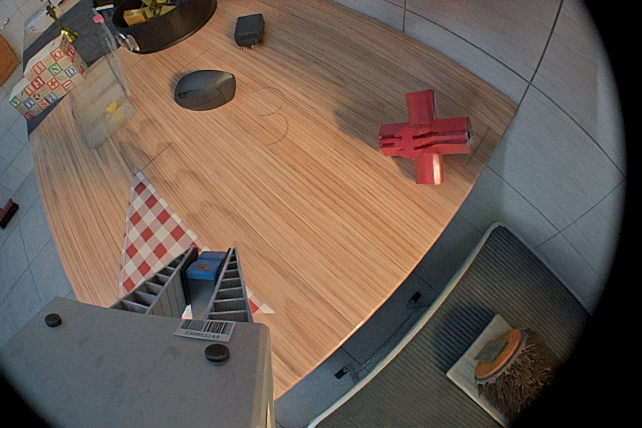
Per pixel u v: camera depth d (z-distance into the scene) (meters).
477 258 0.425
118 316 0.078
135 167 0.454
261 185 0.400
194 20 0.577
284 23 0.555
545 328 0.322
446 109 0.403
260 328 0.078
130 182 0.443
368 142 0.401
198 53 0.559
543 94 0.272
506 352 0.264
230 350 0.068
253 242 0.366
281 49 0.518
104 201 0.437
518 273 0.388
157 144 0.468
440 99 0.413
